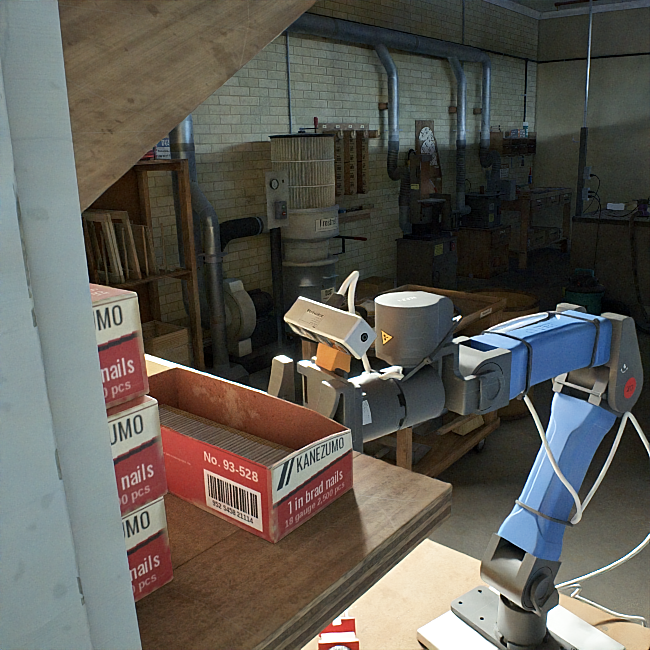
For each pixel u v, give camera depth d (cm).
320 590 24.7
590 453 76.8
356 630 86.5
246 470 27.7
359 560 26.5
